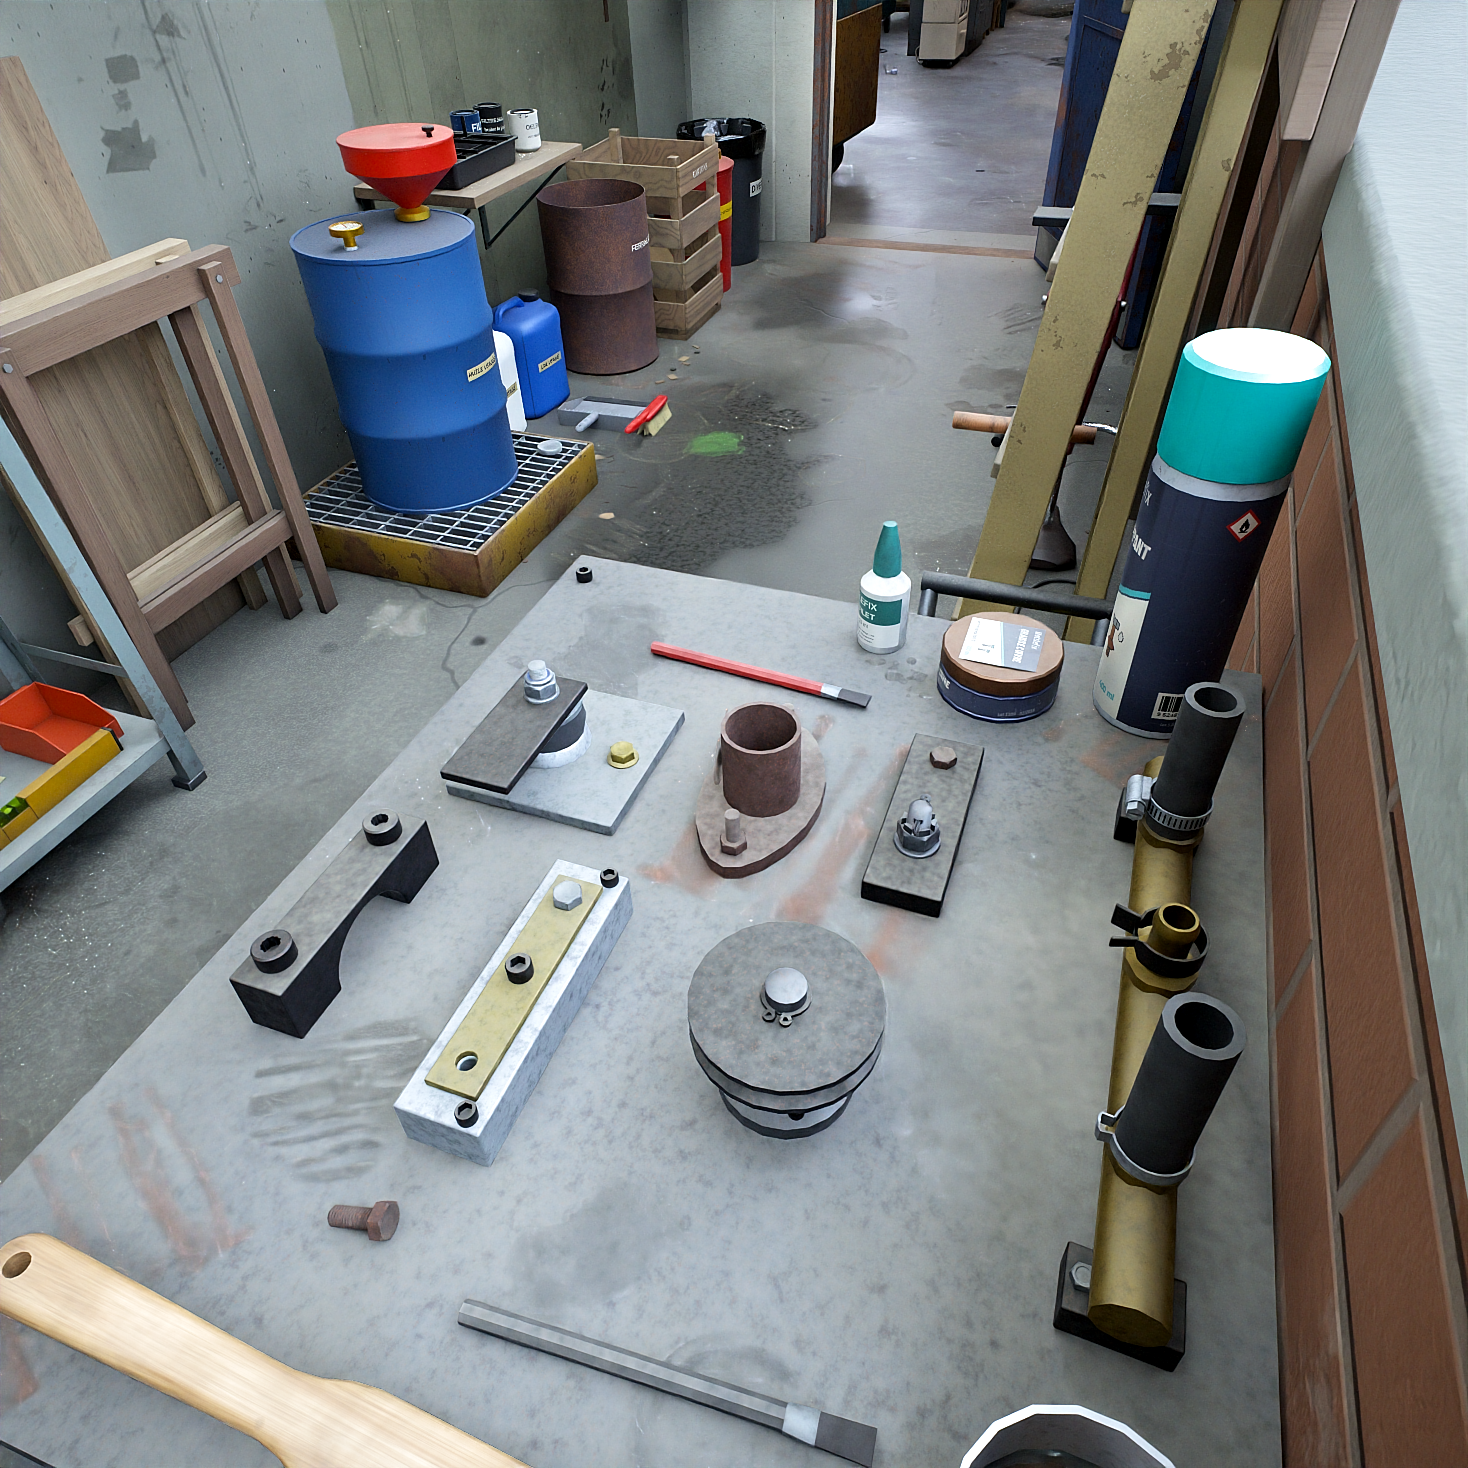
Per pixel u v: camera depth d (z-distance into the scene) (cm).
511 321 300.3
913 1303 38.3
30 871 181.1
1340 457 59.1
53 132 186.9
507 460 255.8
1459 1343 25.6
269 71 229.5
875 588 65.5
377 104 292.3
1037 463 126.1
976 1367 36.7
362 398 232.5
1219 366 48.4
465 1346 37.7
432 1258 40.0
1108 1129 38.2
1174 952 42.0
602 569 77.3
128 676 177.1
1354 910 39.4
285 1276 39.7
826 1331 37.7
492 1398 36.4
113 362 203.2
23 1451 35.9
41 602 204.2
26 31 182.3
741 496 276.5
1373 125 71.4
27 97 182.2
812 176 427.7
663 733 61.6
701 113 426.2
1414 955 32.9
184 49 209.9
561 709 57.8
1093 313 113.7
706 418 314.1
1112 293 111.8
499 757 54.9
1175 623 56.1
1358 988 37.2
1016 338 354.8
